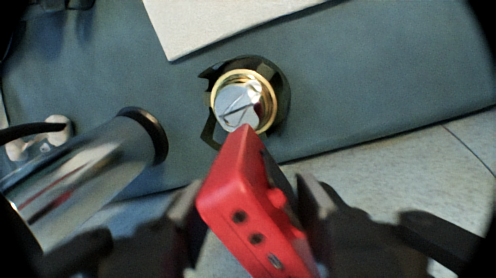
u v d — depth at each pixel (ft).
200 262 0.745
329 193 0.294
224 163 0.342
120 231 1.205
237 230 0.262
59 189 0.634
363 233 0.179
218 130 1.011
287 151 0.967
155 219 0.220
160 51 0.926
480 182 0.526
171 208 0.286
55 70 1.141
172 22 0.825
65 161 0.696
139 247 0.183
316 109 0.853
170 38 0.853
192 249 0.248
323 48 0.759
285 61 0.811
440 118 0.758
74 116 1.244
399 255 0.179
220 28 0.788
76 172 0.700
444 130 0.808
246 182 0.268
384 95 0.766
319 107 0.847
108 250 0.196
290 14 0.742
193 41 0.834
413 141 0.843
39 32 1.067
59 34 1.033
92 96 1.137
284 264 0.272
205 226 0.314
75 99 1.184
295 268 0.273
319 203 0.244
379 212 0.623
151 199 1.455
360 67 0.751
